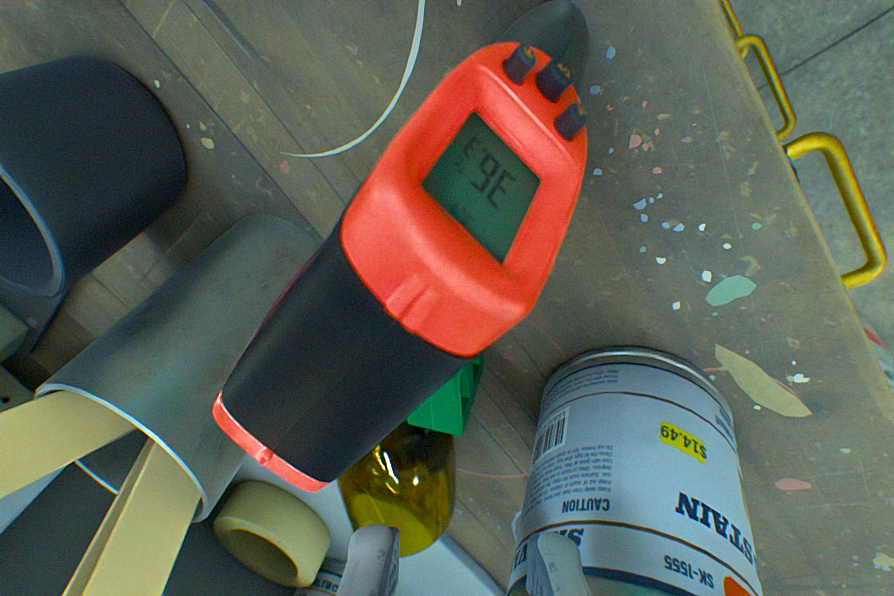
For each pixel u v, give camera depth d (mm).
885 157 946
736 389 252
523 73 92
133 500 204
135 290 374
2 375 483
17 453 189
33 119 208
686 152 196
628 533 183
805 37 882
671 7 171
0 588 413
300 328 87
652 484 196
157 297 231
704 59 176
